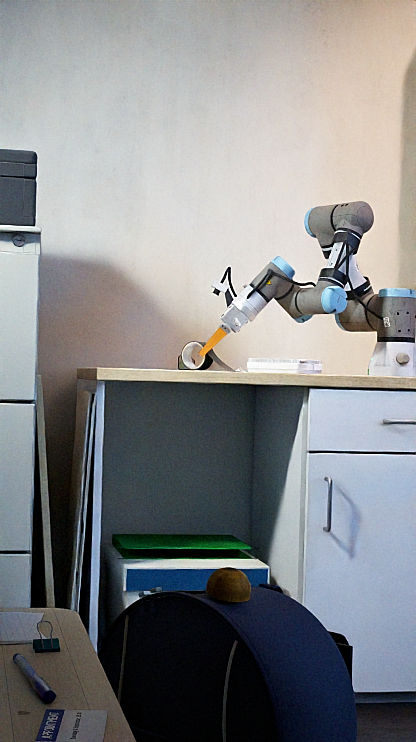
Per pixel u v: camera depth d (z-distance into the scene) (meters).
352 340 3.249
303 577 2.715
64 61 3.099
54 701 1.045
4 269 2.470
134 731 1.514
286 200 3.212
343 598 2.719
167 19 3.149
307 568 2.703
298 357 3.221
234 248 3.186
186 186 3.161
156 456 3.123
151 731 1.504
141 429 3.115
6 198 2.523
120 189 3.128
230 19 3.180
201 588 2.701
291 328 3.217
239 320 2.814
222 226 3.180
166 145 3.150
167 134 3.150
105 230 3.121
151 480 3.121
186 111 3.160
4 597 2.475
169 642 1.502
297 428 2.758
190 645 1.479
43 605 2.782
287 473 2.832
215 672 1.449
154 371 2.630
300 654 1.485
